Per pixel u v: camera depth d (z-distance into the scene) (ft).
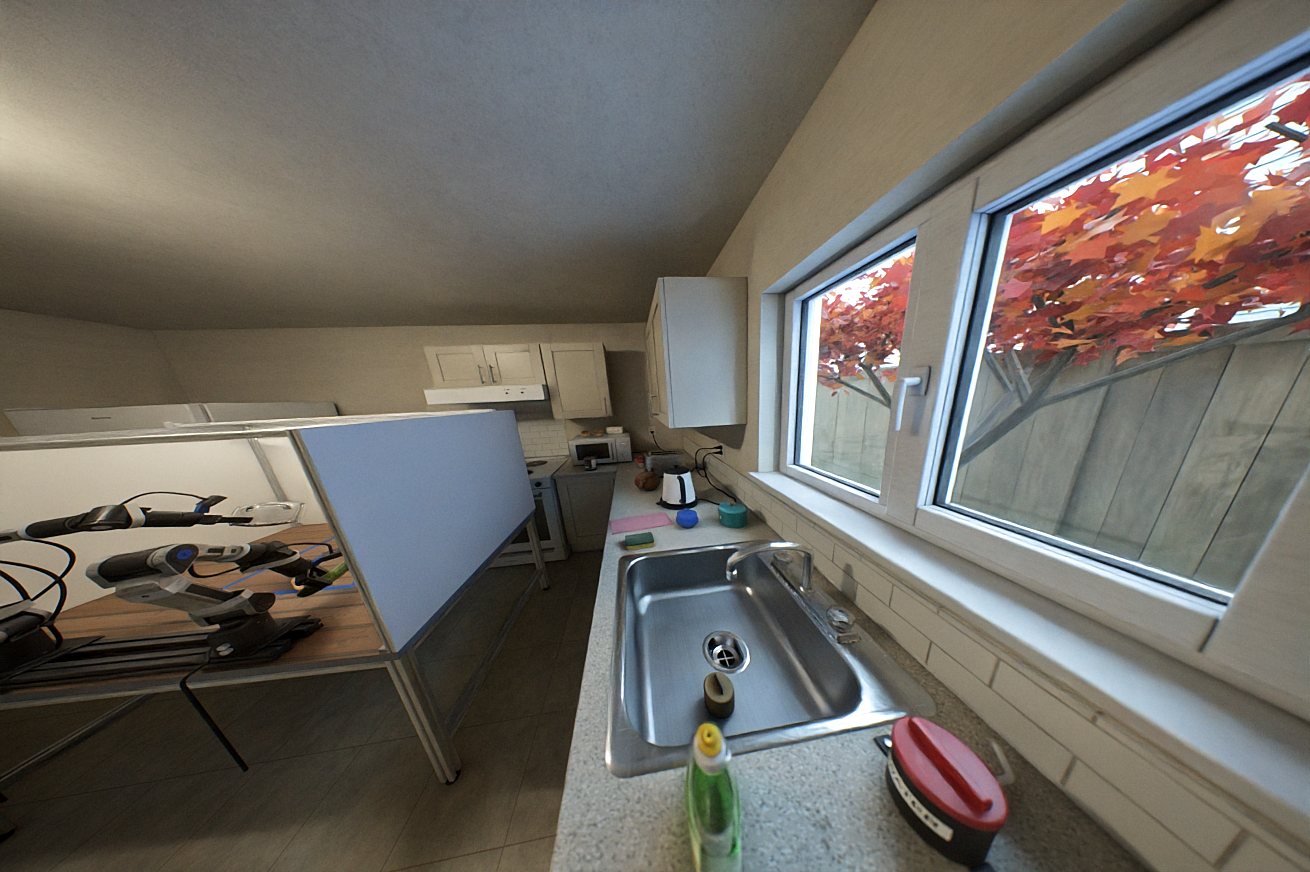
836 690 1.658
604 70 1.666
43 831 2.543
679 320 3.161
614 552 2.819
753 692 1.831
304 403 6.052
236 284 4.121
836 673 1.655
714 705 1.670
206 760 3.014
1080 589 1.096
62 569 2.930
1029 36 0.944
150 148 2.010
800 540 2.621
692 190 2.672
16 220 2.645
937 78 1.209
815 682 1.827
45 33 1.397
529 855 2.278
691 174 2.479
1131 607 0.984
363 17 1.394
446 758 2.654
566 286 4.750
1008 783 1.034
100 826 2.557
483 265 3.908
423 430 2.720
